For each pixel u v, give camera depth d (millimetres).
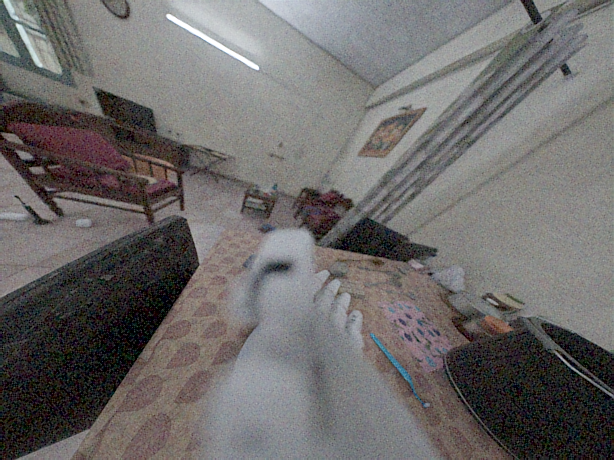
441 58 1495
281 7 1816
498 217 877
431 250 1022
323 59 2261
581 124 728
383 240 1111
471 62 1306
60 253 877
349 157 2846
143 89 2308
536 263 719
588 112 717
